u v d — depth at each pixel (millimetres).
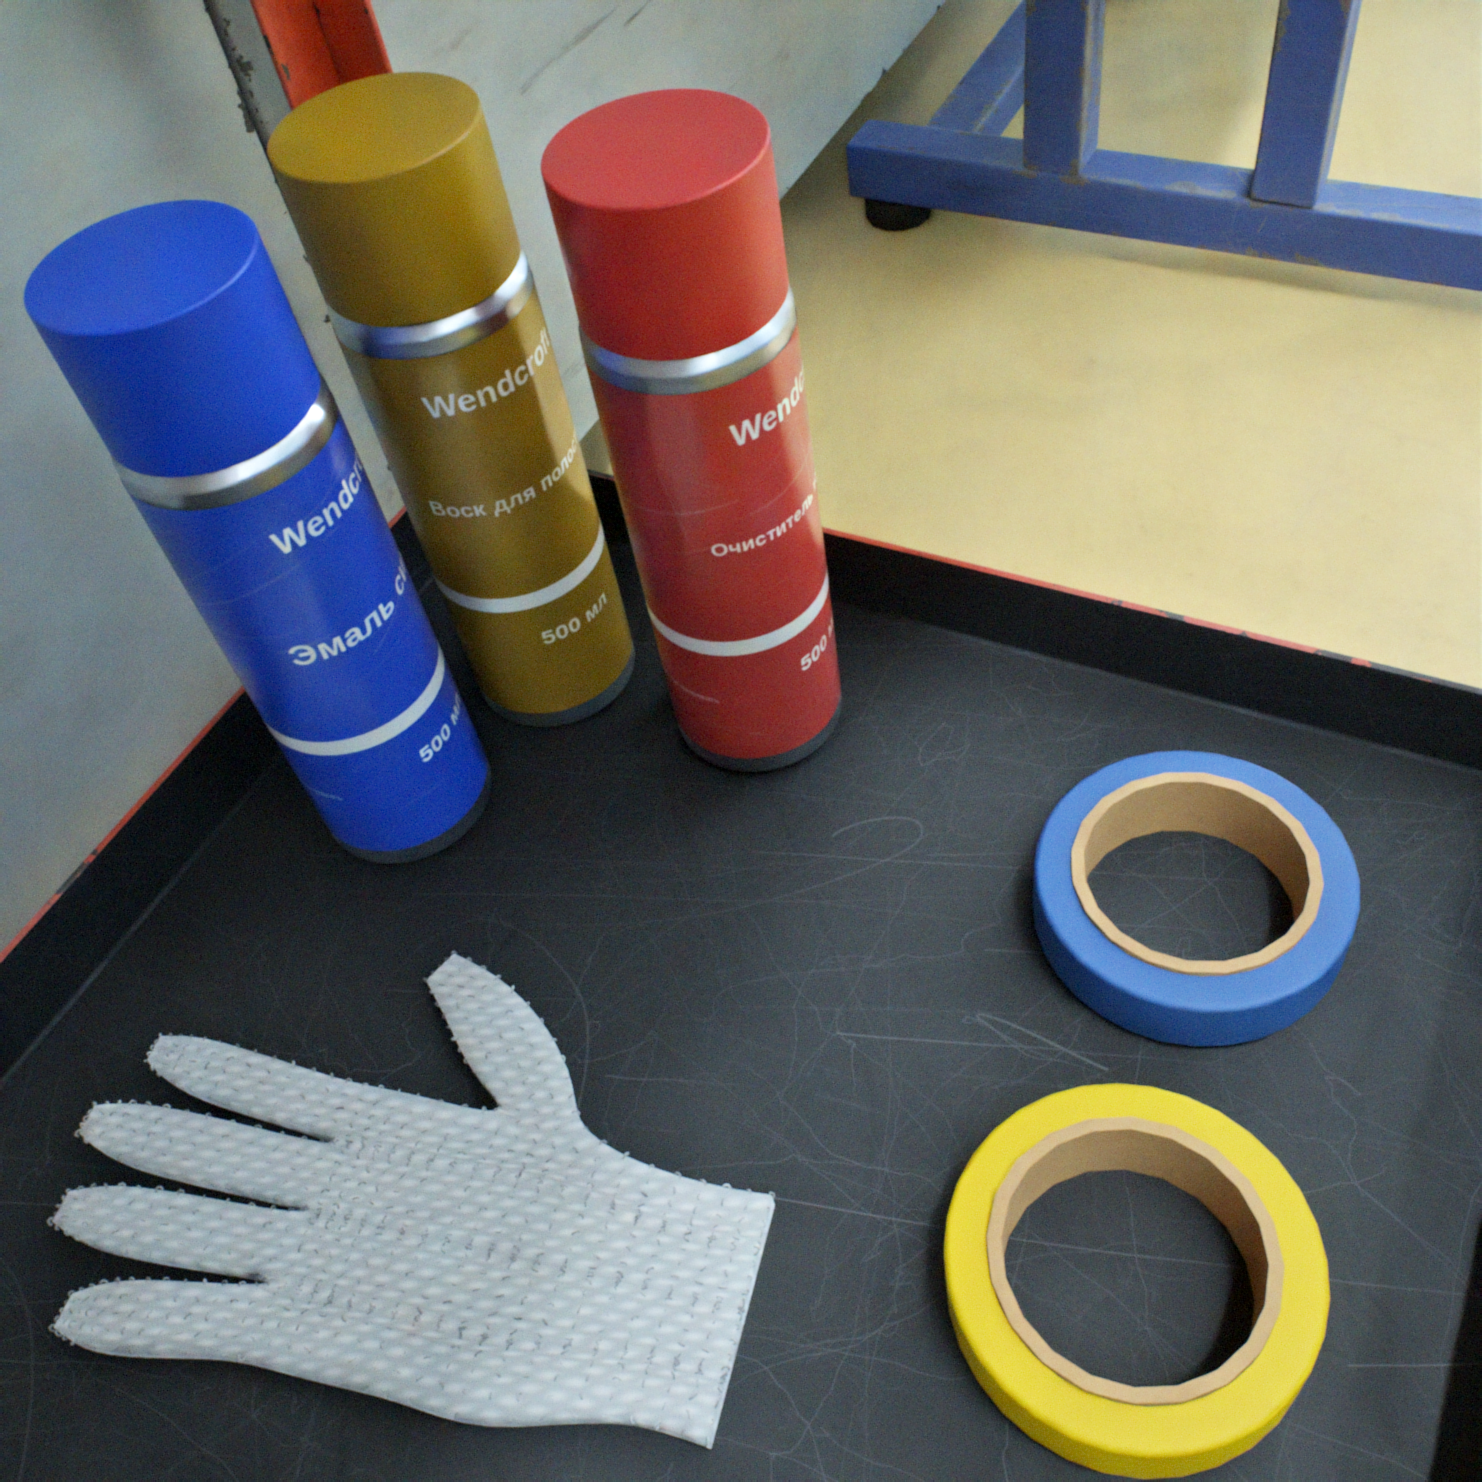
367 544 457
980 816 537
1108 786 505
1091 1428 376
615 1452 412
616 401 434
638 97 417
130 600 577
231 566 432
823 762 562
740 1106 475
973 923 508
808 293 1013
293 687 474
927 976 497
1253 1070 461
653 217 380
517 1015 497
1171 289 966
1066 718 561
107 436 405
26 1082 513
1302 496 827
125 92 511
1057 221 987
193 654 615
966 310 978
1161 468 856
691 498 453
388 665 484
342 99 439
